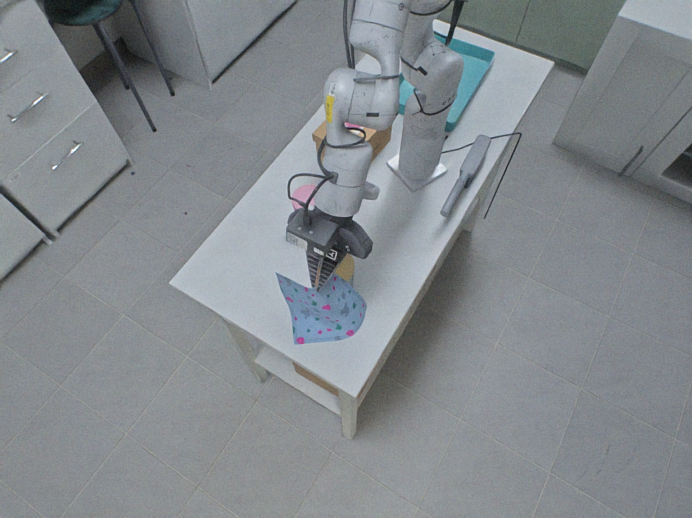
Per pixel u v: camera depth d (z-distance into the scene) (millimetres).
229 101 2512
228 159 2330
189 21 2204
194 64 2446
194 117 2462
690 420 1737
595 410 1757
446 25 1458
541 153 2321
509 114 1285
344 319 970
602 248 2072
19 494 1653
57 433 1745
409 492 1638
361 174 711
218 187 2252
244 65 2638
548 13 2364
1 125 1670
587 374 1819
